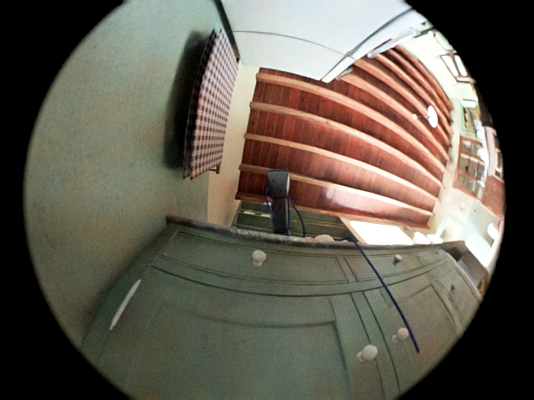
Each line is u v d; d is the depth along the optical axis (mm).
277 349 147
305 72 655
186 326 153
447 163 1775
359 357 105
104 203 166
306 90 1616
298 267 328
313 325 190
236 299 225
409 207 2117
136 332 98
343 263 355
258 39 397
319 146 1950
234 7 182
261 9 197
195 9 132
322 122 1689
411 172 2010
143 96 196
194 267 270
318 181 1968
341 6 104
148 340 100
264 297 239
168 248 294
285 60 564
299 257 363
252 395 65
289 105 1747
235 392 66
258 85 1641
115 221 199
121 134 178
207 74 295
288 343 158
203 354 117
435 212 2246
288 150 1985
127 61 100
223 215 1435
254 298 234
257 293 247
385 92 1506
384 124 1710
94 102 83
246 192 2220
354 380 64
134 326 105
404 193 2184
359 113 1719
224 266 294
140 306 144
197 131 365
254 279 277
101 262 146
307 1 127
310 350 143
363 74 1440
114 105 131
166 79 239
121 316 105
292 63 582
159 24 93
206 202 842
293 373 104
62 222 63
